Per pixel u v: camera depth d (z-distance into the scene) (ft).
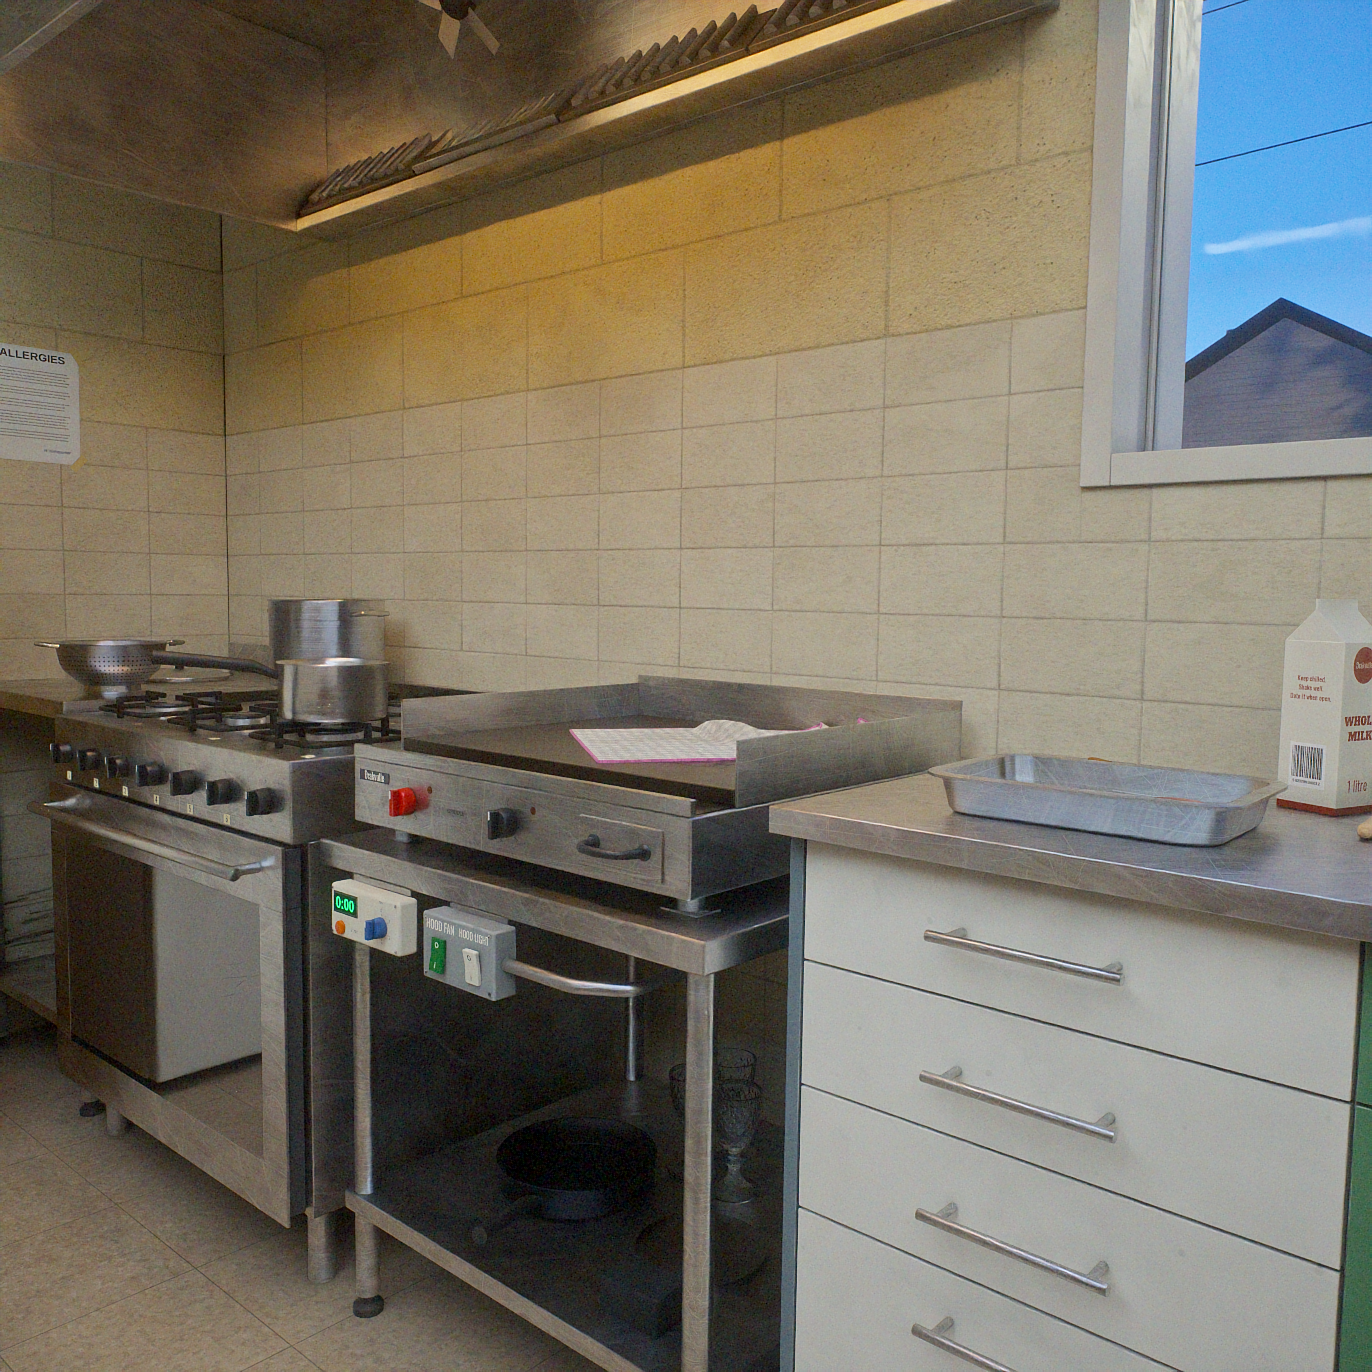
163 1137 7.093
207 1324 6.134
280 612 8.530
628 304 7.599
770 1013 7.143
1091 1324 3.789
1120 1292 3.720
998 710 6.059
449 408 8.853
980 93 5.941
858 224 6.446
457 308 8.734
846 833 4.149
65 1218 7.132
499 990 4.996
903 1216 4.235
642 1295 5.043
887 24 5.840
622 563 7.758
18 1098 8.770
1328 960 3.275
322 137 9.516
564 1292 5.330
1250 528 5.214
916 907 4.131
